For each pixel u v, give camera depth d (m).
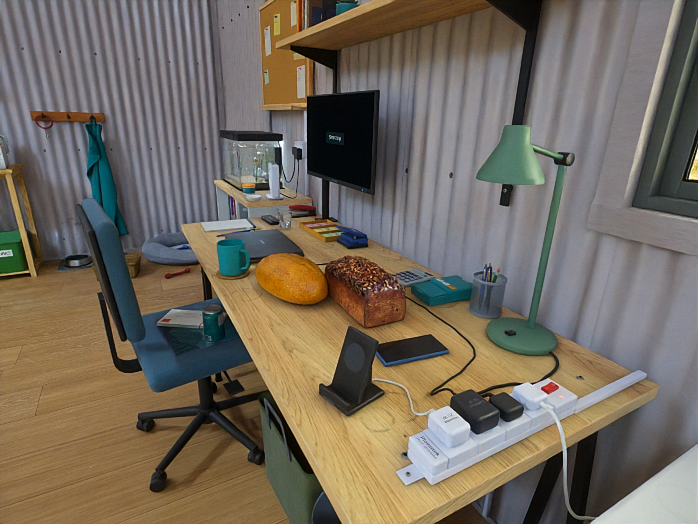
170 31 3.307
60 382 1.871
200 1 3.353
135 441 1.549
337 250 1.485
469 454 0.557
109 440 1.550
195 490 1.355
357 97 1.300
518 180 0.679
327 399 0.687
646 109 0.739
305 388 0.725
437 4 0.989
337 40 1.485
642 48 0.731
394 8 1.036
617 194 0.803
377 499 0.517
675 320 0.749
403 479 0.542
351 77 1.646
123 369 1.297
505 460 0.583
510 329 0.908
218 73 3.567
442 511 0.519
